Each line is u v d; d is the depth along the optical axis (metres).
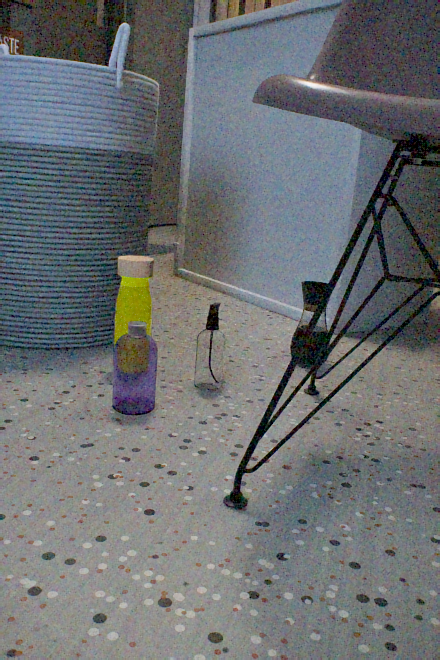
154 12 3.183
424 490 0.735
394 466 0.791
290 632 0.487
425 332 1.536
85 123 1.055
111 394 0.955
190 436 0.830
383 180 0.655
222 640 0.473
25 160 1.053
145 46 3.165
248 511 0.658
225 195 1.789
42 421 0.837
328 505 0.683
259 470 0.751
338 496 0.705
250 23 1.612
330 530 0.635
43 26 2.379
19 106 1.022
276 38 1.553
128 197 1.158
